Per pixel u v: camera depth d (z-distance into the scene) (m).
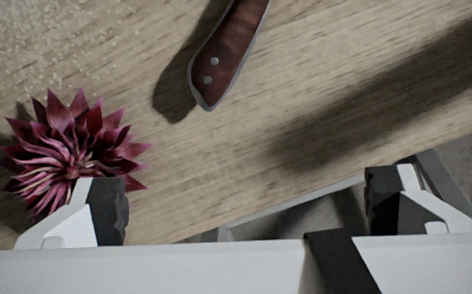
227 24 0.390
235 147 0.433
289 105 0.423
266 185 0.441
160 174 0.440
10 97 0.425
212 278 0.180
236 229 1.395
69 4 0.406
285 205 1.149
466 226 0.202
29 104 0.427
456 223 0.203
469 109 0.422
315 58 0.413
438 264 0.178
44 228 0.214
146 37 0.411
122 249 0.192
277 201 0.444
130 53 0.415
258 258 0.185
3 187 0.445
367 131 0.428
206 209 0.447
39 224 0.216
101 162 0.424
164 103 0.425
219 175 0.439
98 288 0.179
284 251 0.186
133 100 0.424
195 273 0.181
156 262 0.186
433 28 0.406
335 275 0.173
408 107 0.422
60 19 0.409
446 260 0.179
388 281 0.175
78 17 0.408
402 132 0.427
